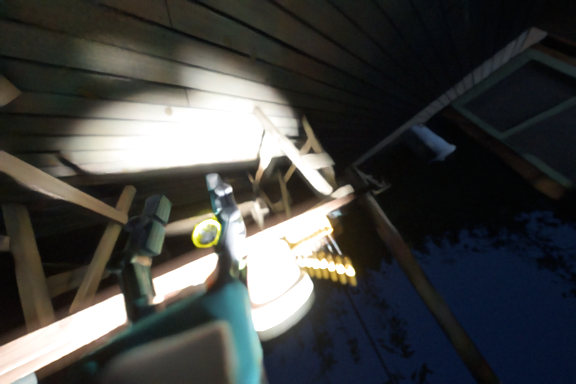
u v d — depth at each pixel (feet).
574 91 5.671
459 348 6.614
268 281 1.399
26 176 1.377
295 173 6.690
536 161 6.296
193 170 3.434
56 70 1.383
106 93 1.668
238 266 0.361
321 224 2.313
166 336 0.191
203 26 1.562
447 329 6.873
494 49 5.079
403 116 6.641
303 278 1.521
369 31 2.446
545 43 6.433
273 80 2.427
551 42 6.169
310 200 16.097
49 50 1.278
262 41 1.905
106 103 1.743
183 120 2.326
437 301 7.161
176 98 2.022
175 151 2.755
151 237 0.340
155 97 1.905
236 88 2.269
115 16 1.281
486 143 7.344
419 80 4.544
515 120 6.679
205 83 2.024
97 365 0.169
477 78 6.721
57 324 0.714
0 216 2.338
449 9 2.774
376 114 5.228
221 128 2.777
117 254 0.298
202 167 3.486
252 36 1.816
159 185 3.355
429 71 4.372
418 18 2.738
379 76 3.536
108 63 1.488
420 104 6.313
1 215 2.323
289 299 1.305
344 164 9.288
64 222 3.026
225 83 2.138
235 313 0.217
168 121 2.259
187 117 2.314
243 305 0.236
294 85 2.690
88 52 1.377
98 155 2.201
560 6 3.731
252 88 2.382
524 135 6.548
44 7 1.115
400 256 8.147
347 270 1.797
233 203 0.403
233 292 0.237
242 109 2.632
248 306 0.279
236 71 2.069
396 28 2.641
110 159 2.334
